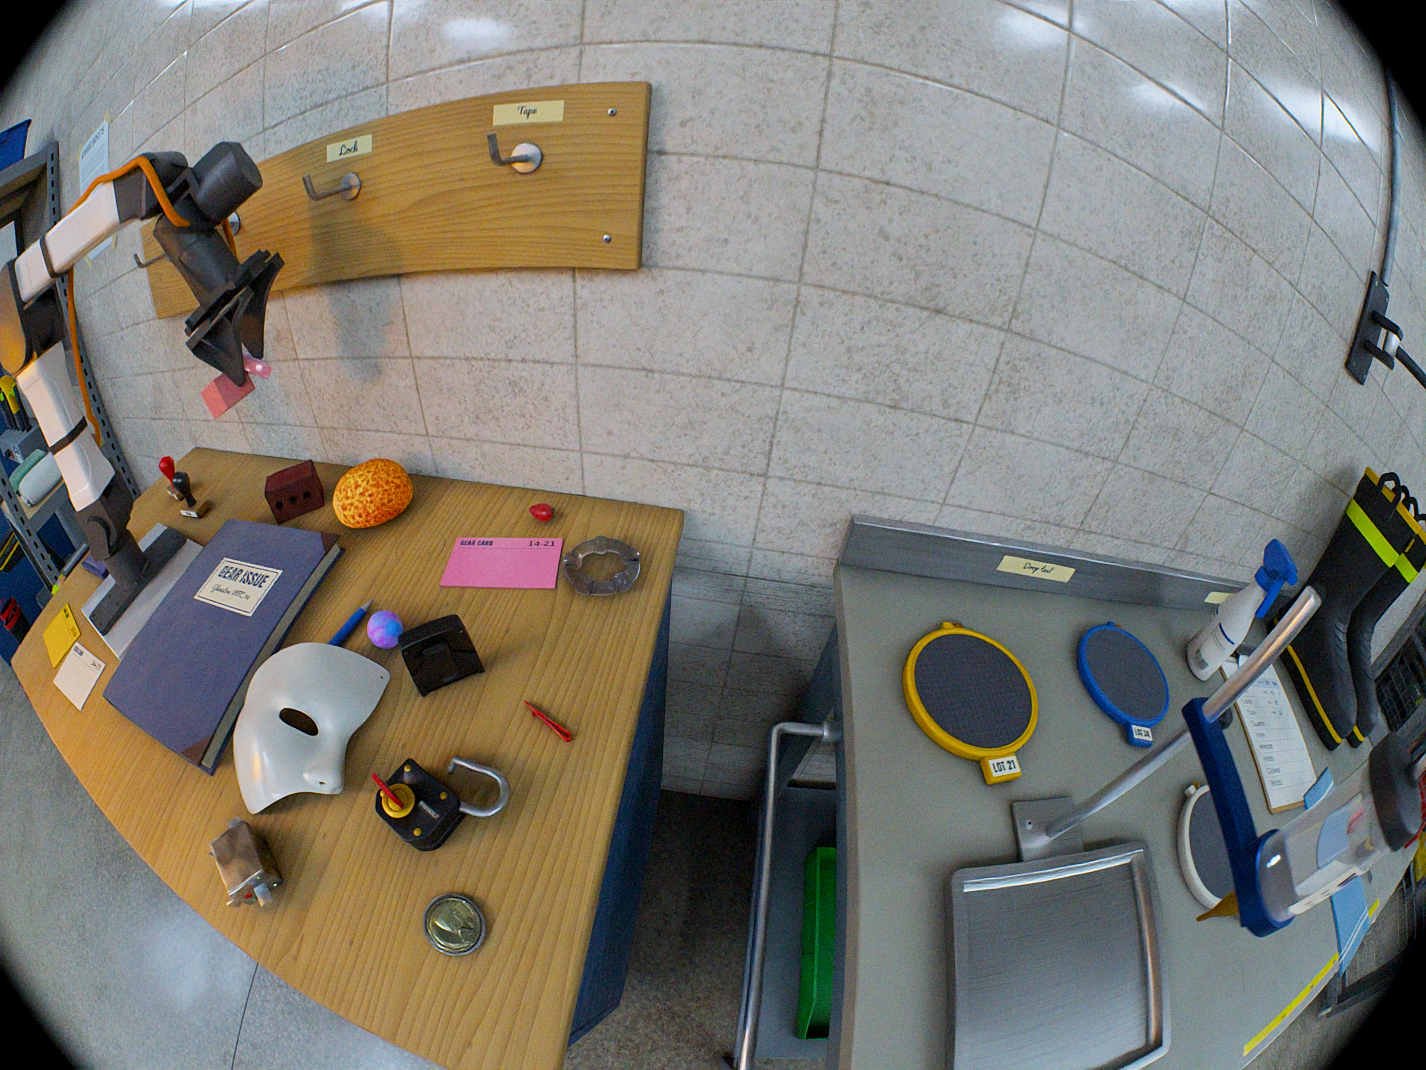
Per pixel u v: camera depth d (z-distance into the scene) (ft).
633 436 1.844
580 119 1.095
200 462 2.022
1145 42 0.589
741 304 1.485
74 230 0.443
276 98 0.958
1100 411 1.480
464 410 1.845
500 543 1.756
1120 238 1.079
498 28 0.927
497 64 1.012
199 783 0.842
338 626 1.384
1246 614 1.327
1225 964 0.553
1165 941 0.738
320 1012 1.842
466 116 1.078
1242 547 1.690
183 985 1.305
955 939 0.881
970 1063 0.624
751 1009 0.997
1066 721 1.455
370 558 1.635
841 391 1.628
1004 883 1.020
